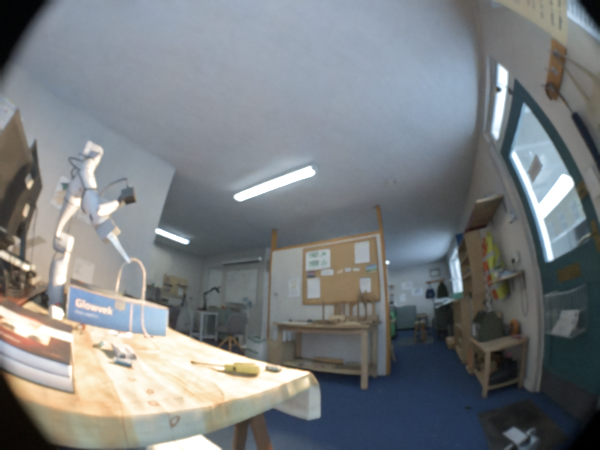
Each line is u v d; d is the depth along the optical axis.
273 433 0.931
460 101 1.334
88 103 1.055
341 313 2.793
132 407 0.143
